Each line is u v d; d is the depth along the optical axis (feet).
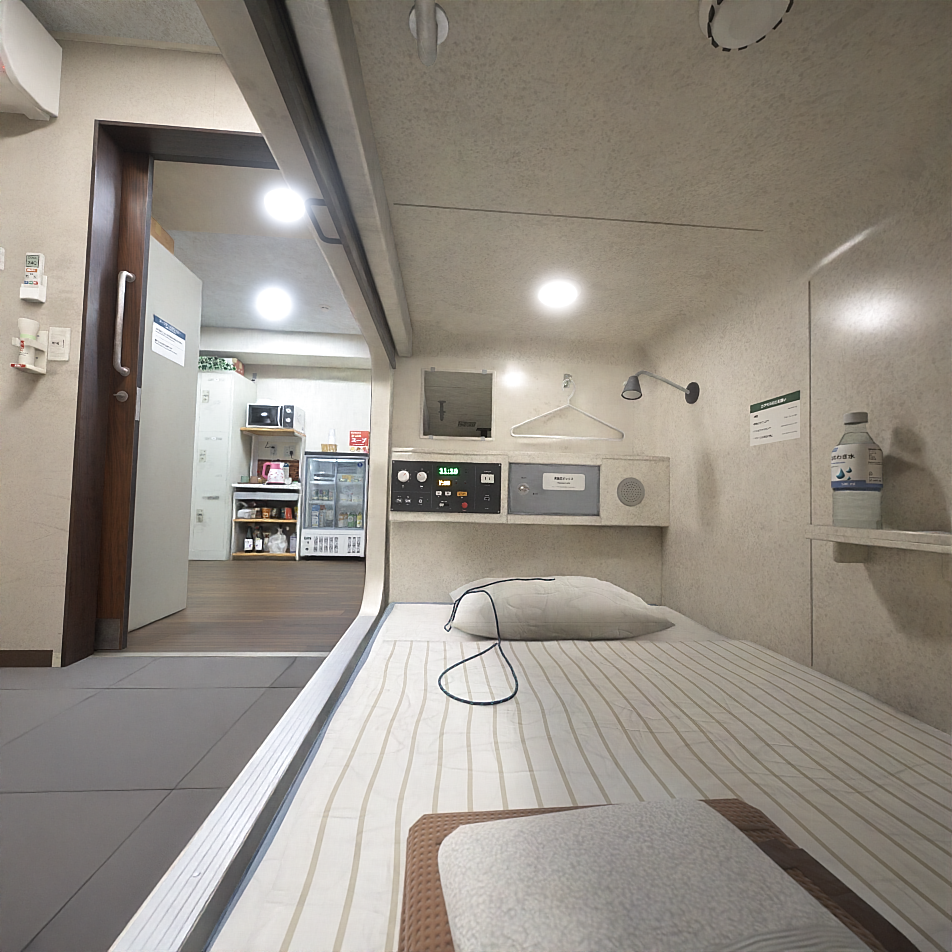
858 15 1.649
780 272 3.159
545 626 3.181
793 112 2.060
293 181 2.089
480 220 2.912
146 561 6.667
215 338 14.021
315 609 7.908
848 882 1.138
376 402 4.667
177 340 7.268
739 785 1.523
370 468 4.646
